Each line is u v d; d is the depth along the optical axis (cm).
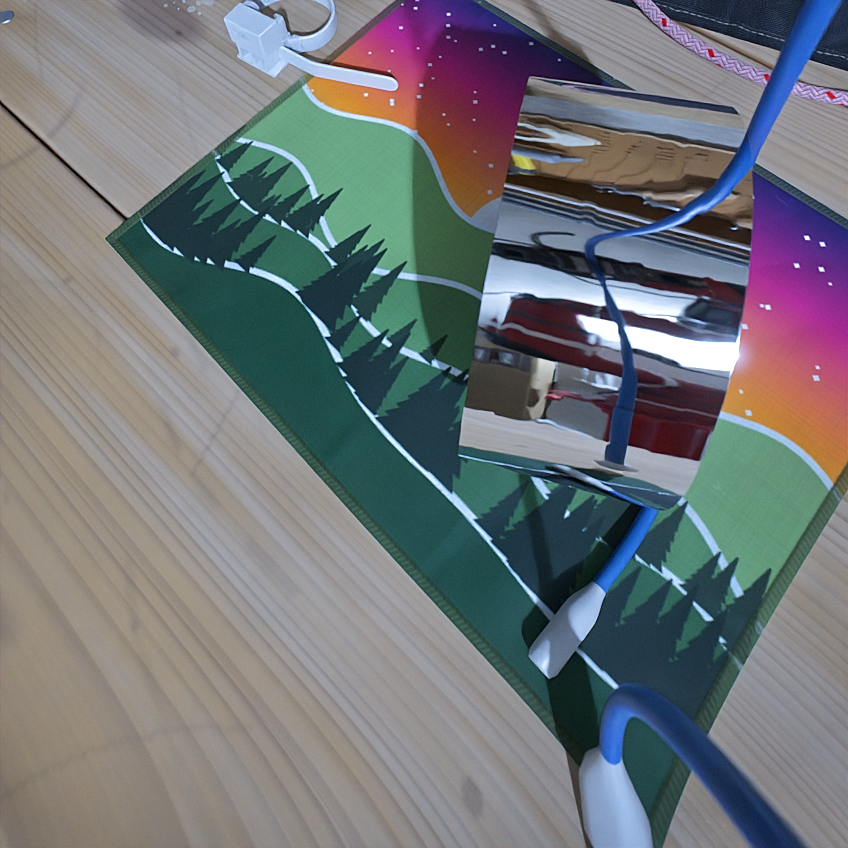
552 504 21.1
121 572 21.3
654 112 16.4
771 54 29.1
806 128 27.2
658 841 17.4
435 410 22.8
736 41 29.6
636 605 19.6
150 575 21.2
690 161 15.0
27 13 34.2
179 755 19.0
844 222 24.9
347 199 27.1
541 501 21.2
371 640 19.9
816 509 20.4
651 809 17.6
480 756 18.4
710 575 19.8
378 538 21.1
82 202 28.3
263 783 18.5
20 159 29.7
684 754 9.6
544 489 21.4
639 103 16.8
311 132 28.9
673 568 20.0
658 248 14.2
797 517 20.4
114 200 28.3
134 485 22.6
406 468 22.0
